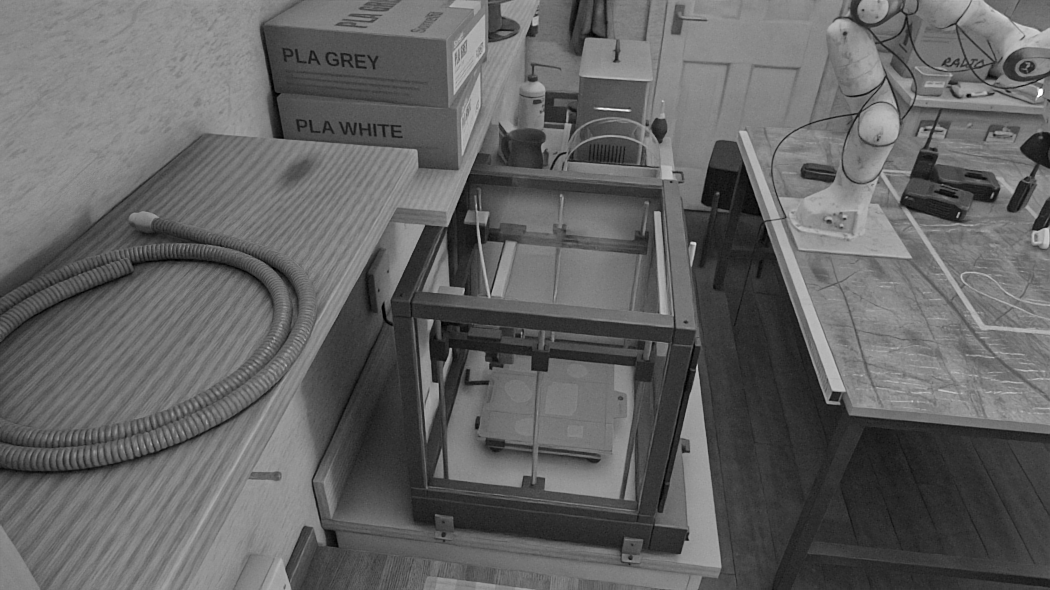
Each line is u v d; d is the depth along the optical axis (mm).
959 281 1927
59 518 325
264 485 888
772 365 2780
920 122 2770
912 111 2746
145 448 350
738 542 2124
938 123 2761
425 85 768
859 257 2012
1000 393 1570
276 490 927
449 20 792
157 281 477
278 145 656
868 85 1856
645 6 3195
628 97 1781
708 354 2823
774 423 2526
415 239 1554
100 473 346
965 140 2715
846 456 1629
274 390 396
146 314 448
